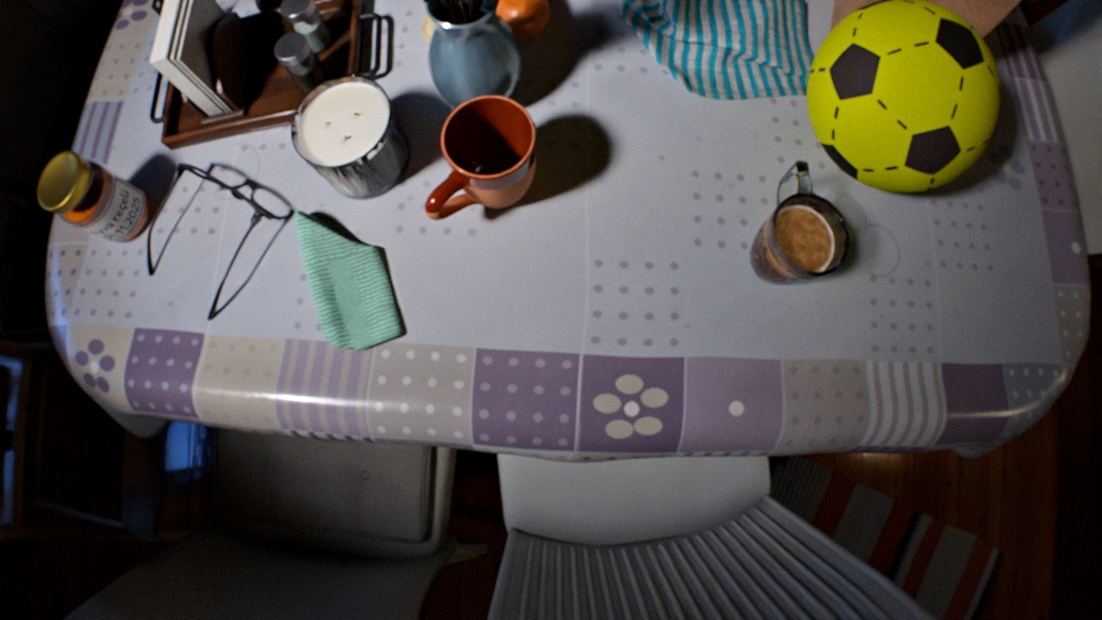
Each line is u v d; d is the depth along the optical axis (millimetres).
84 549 1171
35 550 1165
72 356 502
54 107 1330
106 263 527
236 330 517
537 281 524
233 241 533
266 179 545
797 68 553
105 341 503
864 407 491
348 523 727
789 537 635
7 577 1146
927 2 382
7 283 1285
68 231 527
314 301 505
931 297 521
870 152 430
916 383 501
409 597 623
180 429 1232
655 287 523
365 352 512
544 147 548
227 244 533
